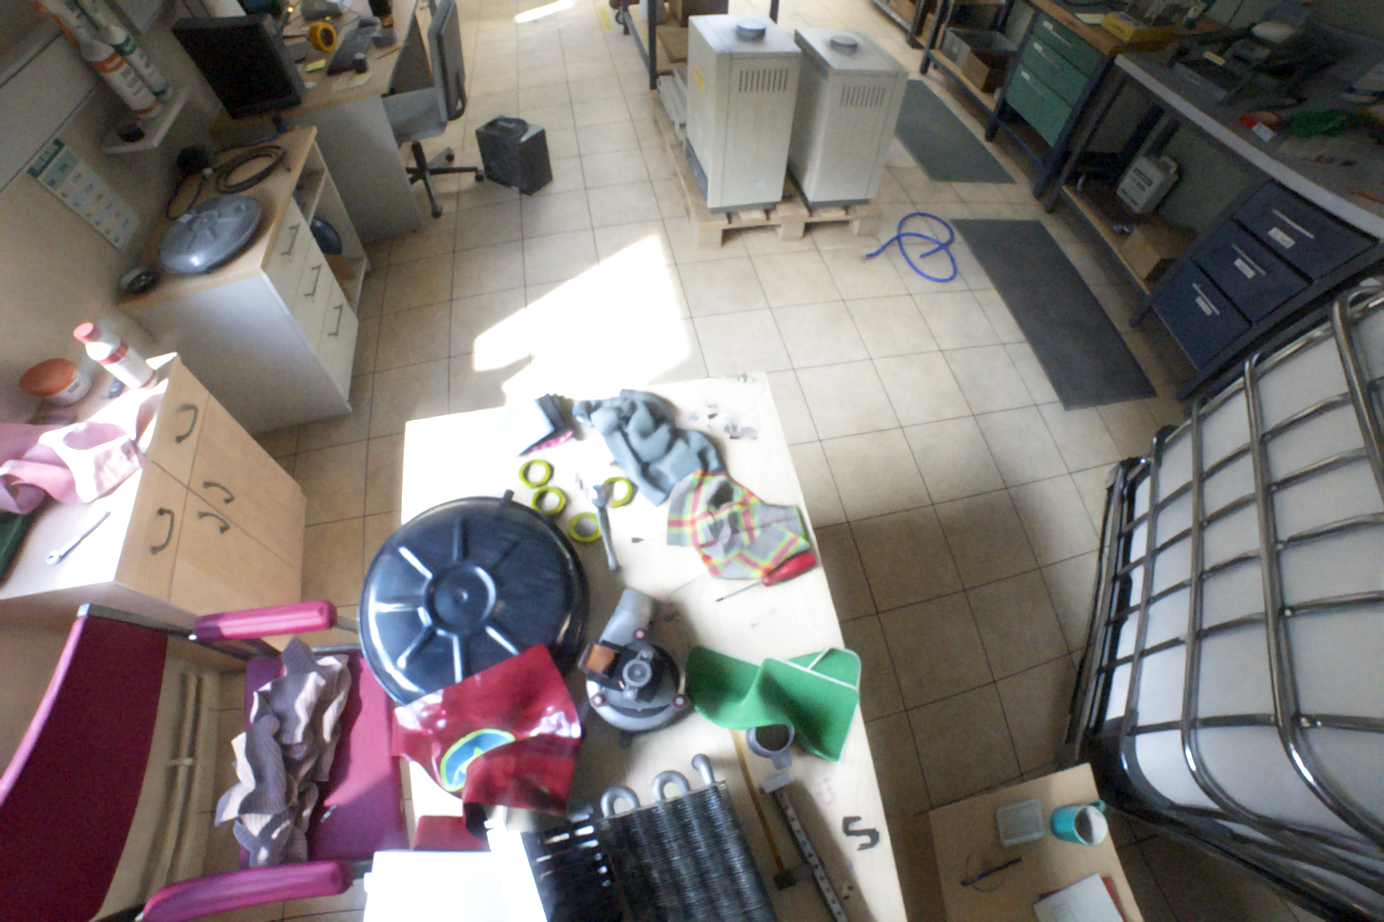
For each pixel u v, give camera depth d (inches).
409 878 28.21
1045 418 82.25
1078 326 91.53
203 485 50.64
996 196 108.70
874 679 65.10
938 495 76.15
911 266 96.03
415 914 26.57
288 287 63.14
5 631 40.29
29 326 45.35
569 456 44.62
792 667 37.17
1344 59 72.56
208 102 73.30
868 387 84.17
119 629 35.18
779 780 32.18
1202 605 47.06
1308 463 41.42
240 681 62.99
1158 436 65.63
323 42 86.11
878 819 32.65
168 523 44.49
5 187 44.75
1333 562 36.72
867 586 70.42
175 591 43.86
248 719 44.80
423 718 33.19
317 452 78.78
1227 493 49.19
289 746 41.15
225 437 55.76
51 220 48.78
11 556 37.59
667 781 31.15
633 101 122.08
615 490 43.33
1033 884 40.11
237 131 73.66
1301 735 34.46
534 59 135.31
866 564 71.76
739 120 77.90
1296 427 44.12
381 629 35.05
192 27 63.36
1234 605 43.18
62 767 30.30
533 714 34.27
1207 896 52.14
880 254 97.74
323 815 41.28
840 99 76.02
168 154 64.45
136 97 55.94
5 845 28.11
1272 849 41.91
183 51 69.56
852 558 72.13
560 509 42.30
